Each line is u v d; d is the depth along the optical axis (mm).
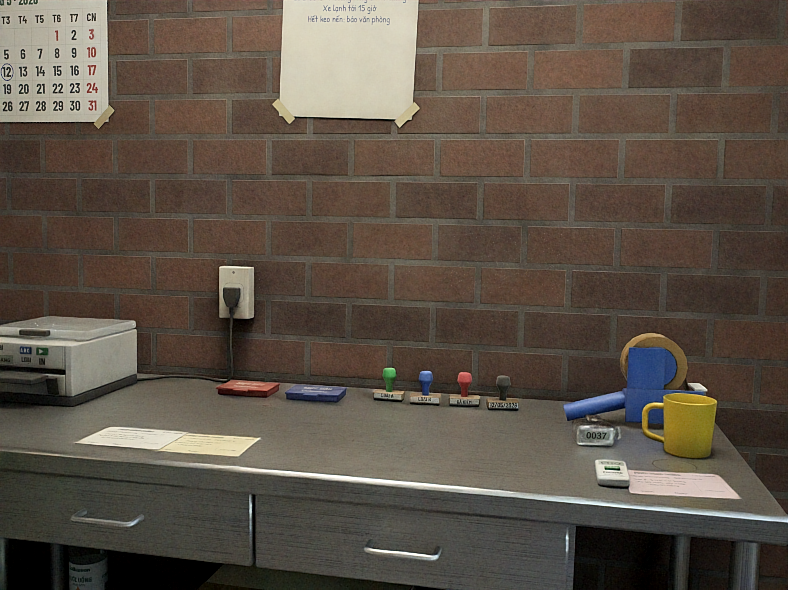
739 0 1534
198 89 1781
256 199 1776
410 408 1559
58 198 1878
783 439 1590
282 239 1772
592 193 1624
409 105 1684
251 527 1207
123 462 1206
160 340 1857
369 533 1165
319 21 1707
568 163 1629
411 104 1683
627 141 1601
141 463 1199
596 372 1655
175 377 1807
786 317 1569
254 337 1807
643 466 1216
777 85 1534
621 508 1056
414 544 1152
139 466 1201
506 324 1685
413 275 1717
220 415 1474
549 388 1678
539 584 1119
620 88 1594
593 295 1642
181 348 1847
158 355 1861
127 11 1799
